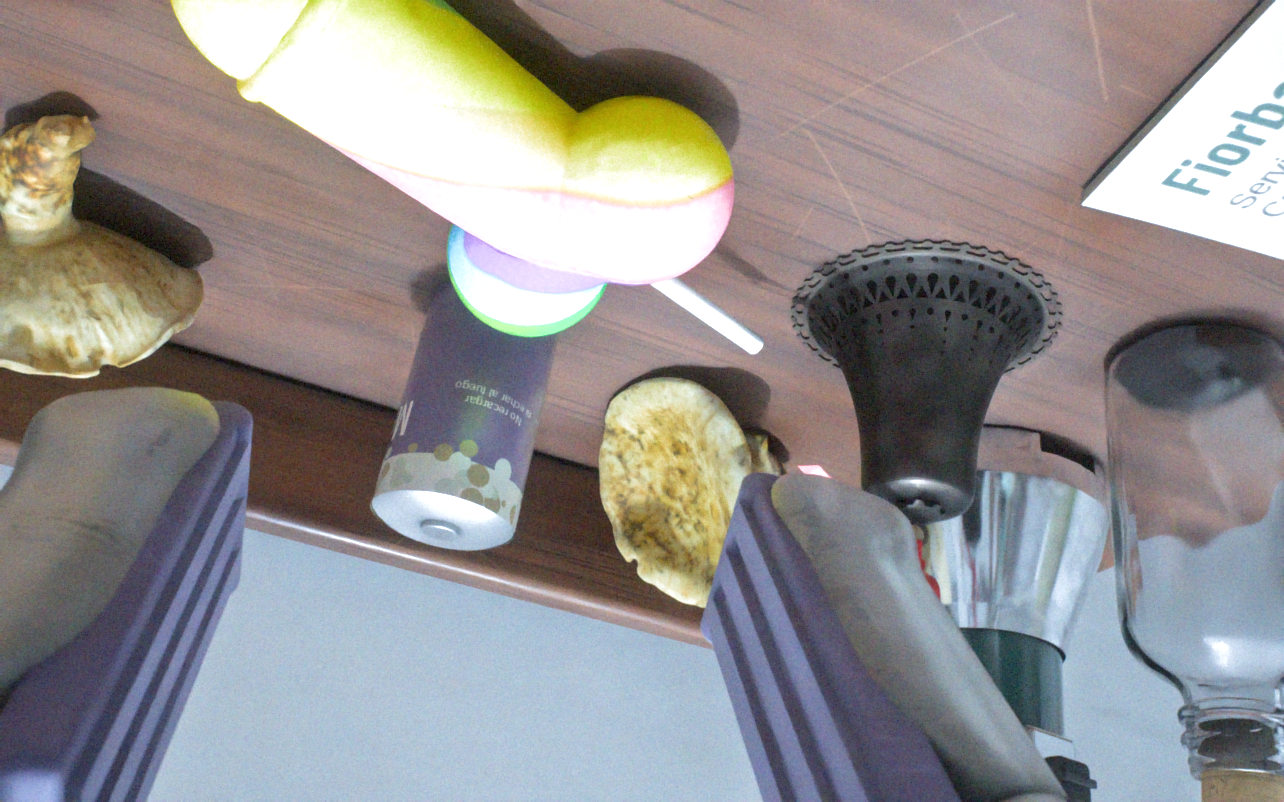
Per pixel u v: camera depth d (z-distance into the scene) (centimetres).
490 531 24.5
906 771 5.8
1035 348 25.6
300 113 17.2
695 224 18.9
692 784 34.8
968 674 6.8
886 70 18.9
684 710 35.7
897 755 5.9
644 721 35.1
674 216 18.6
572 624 35.6
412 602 34.0
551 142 18.7
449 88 17.4
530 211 19.0
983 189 21.1
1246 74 17.5
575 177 18.7
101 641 5.4
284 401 32.3
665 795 34.3
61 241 24.3
